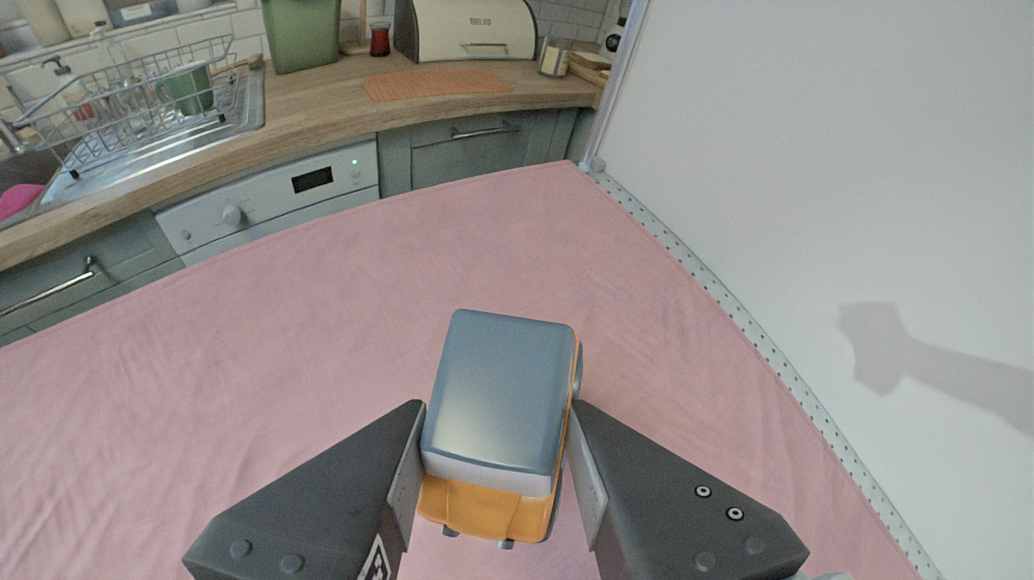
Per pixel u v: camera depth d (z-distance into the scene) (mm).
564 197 476
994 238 136
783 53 248
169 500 160
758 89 291
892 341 239
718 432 291
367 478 73
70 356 188
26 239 229
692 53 338
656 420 292
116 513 137
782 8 223
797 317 343
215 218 474
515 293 355
